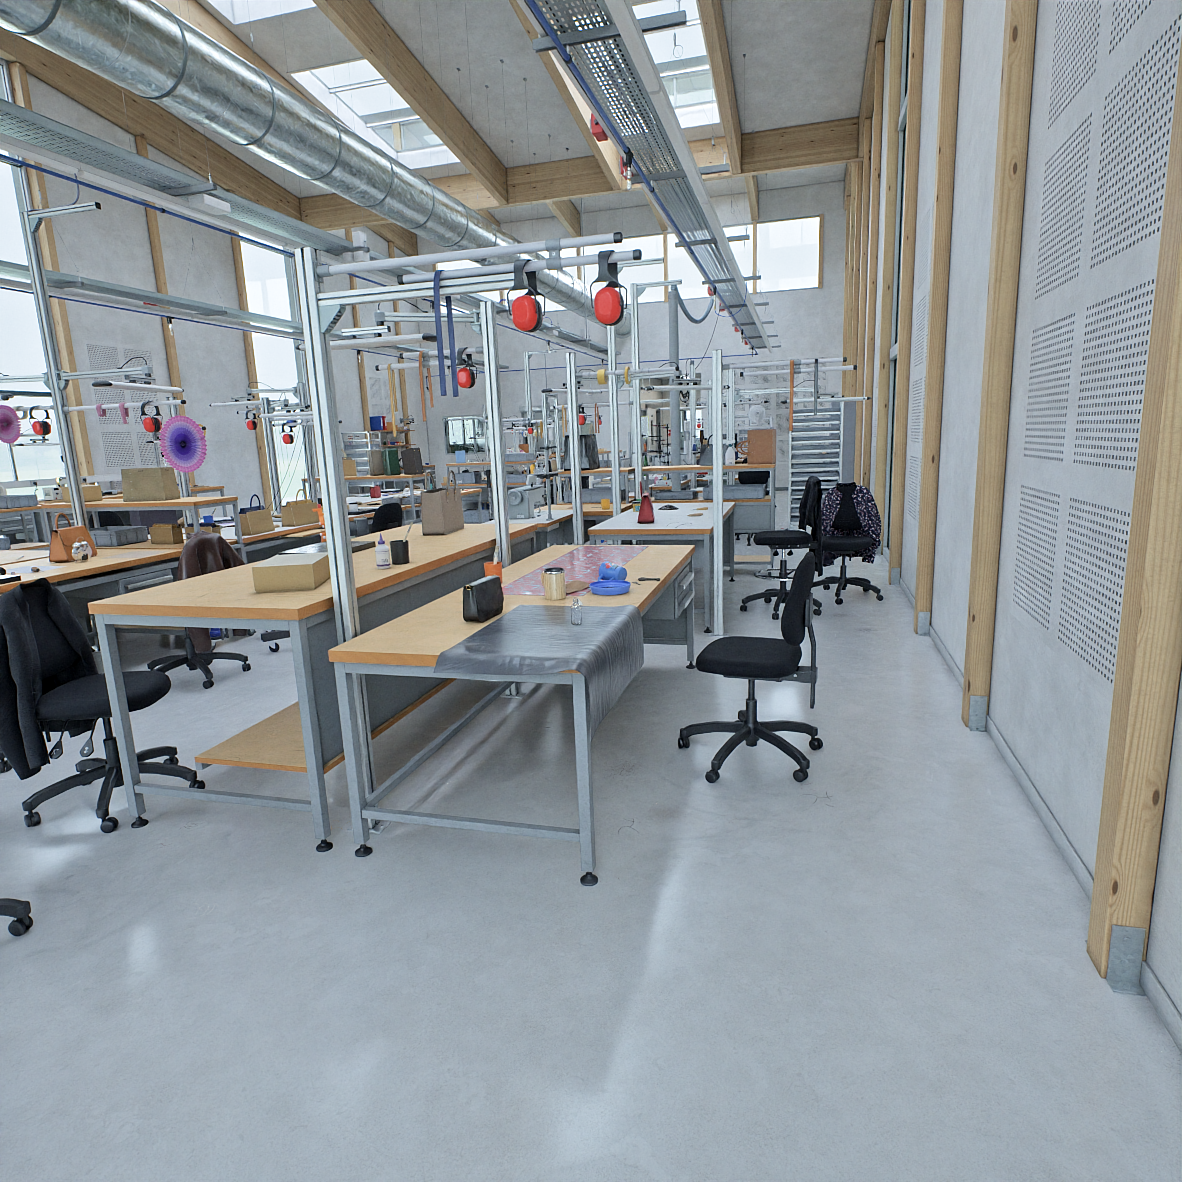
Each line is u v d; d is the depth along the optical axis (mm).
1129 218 2088
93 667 3285
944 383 4815
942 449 4846
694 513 6098
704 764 3300
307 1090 1708
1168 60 1871
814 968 2028
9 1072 1792
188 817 3011
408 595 3290
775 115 11731
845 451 11855
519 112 11616
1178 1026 1722
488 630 2697
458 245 9249
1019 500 3098
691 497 7616
